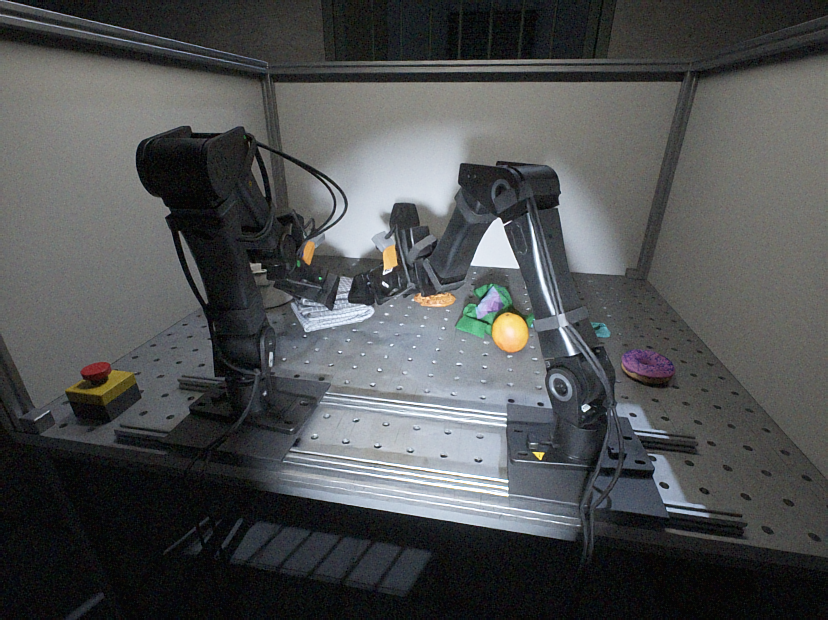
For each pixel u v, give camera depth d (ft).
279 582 4.247
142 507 5.040
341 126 4.301
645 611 3.378
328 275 2.946
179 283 3.307
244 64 3.767
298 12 5.085
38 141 2.207
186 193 1.538
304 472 1.940
